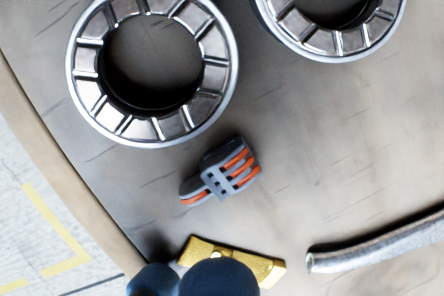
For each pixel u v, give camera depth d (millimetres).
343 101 165
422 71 163
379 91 165
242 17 143
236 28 145
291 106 163
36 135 153
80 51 122
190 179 170
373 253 195
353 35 132
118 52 142
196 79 152
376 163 183
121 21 120
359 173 185
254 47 149
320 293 225
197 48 146
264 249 199
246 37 147
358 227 202
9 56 134
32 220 1208
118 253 189
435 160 189
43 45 136
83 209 174
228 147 161
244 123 164
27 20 129
